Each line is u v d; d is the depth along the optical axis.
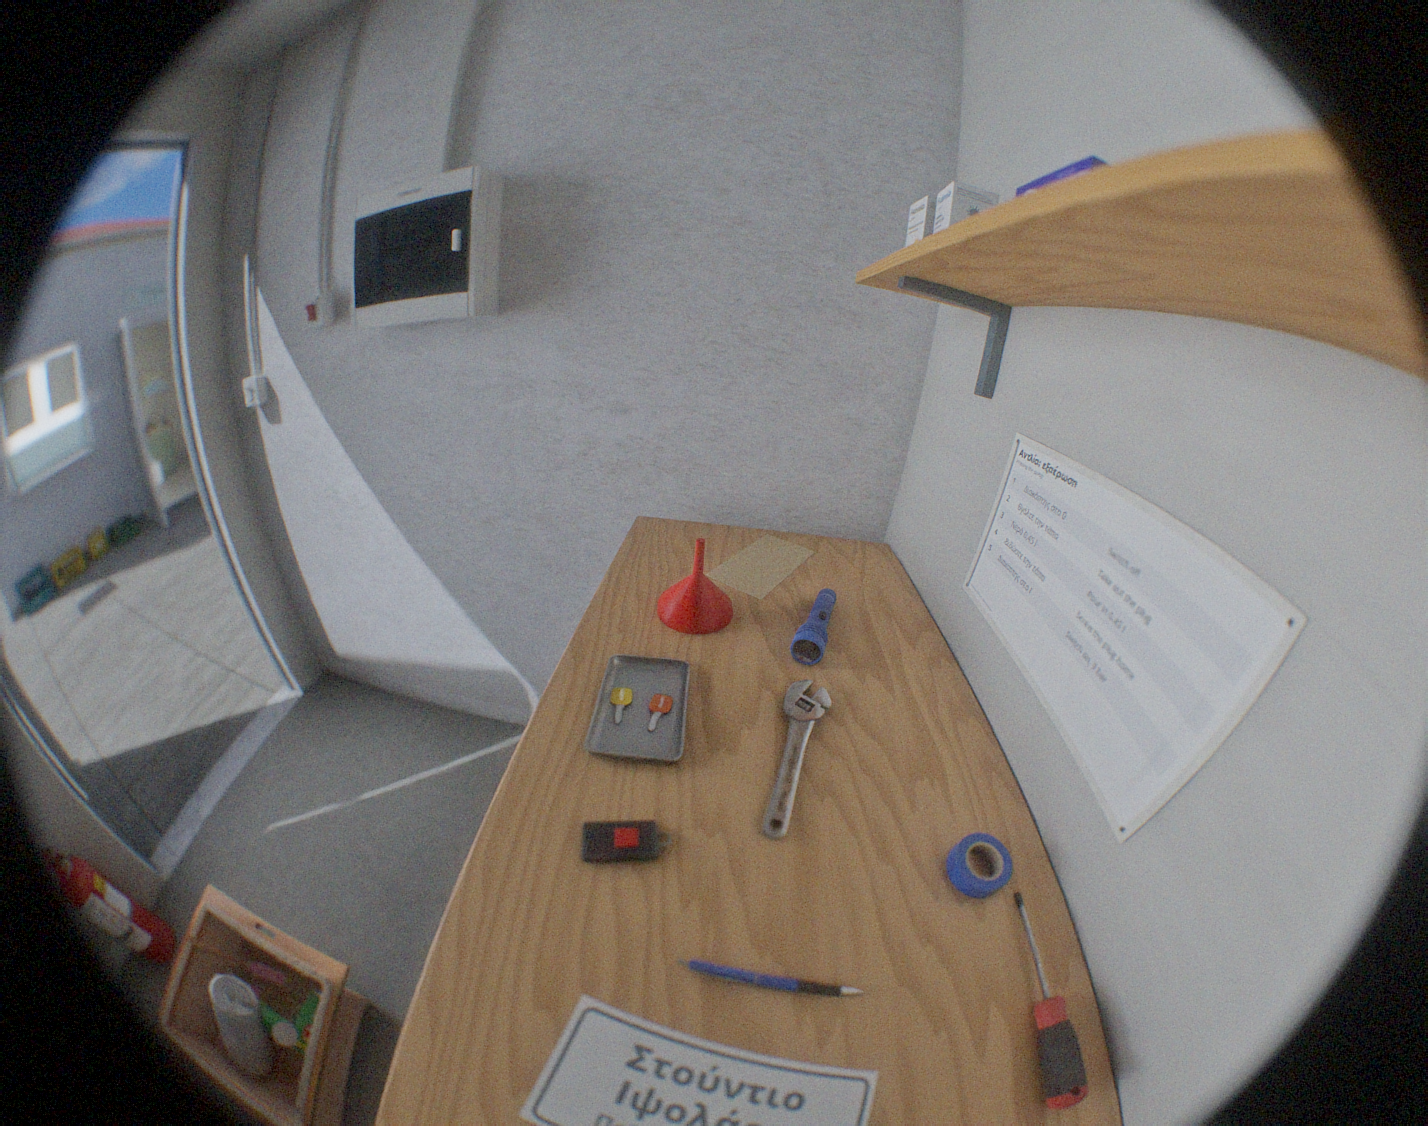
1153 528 0.264
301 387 0.813
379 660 1.291
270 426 0.864
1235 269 0.100
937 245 0.317
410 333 0.764
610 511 0.963
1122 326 0.285
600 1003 0.206
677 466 0.904
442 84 0.455
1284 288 0.077
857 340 0.756
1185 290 0.164
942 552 0.678
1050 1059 0.128
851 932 0.267
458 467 0.923
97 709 0.625
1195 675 0.204
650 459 0.899
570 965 0.228
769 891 0.300
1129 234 0.141
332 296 0.697
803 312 0.738
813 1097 0.150
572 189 0.629
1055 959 0.215
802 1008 0.213
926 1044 0.177
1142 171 0.089
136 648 1.018
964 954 0.239
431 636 1.201
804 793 0.389
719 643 0.581
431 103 0.477
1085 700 0.323
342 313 0.727
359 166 0.546
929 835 0.346
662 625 0.602
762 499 0.930
